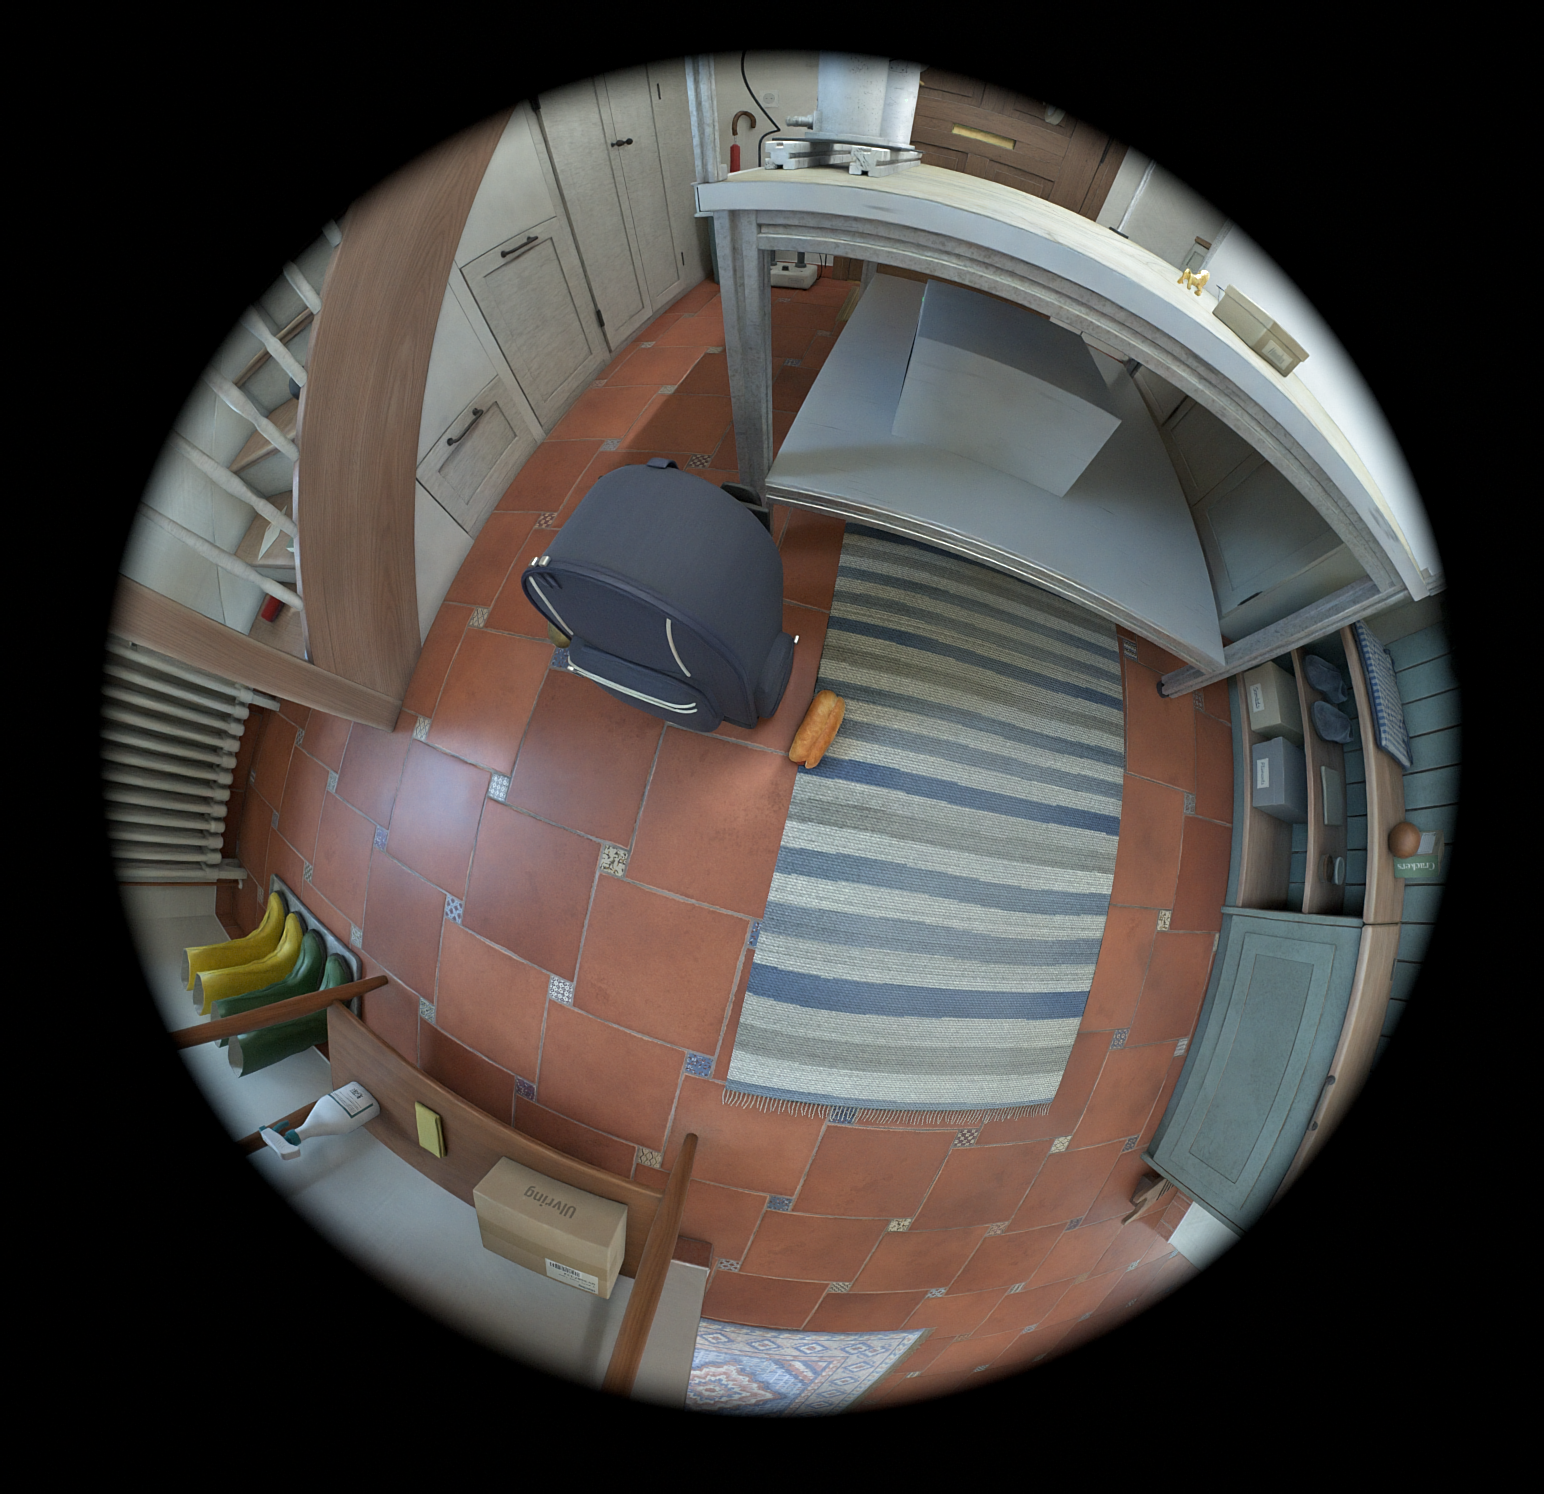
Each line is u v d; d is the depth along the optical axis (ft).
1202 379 0.651
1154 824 2.401
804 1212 1.749
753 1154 1.899
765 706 2.105
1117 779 2.469
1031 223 0.573
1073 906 2.272
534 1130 1.861
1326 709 1.553
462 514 2.661
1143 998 2.080
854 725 2.550
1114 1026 2.045
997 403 1.698
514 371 2.408
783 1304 1.407
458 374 1.907
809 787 2.465
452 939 2.200
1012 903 2.292
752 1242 1.653
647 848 2.393
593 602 1.244
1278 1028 1.160
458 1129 1.342
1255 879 2.046
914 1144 1.901
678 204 2.679
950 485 2.104
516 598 2.791
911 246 0.720
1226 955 1.952
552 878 2.335
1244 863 2.103
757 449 1.870
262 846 2.234
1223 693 2.666
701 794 2.470
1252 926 1.797
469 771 2.484
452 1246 0.817
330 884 2.218
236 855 2.171
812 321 3.811
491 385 2.267
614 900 2.316
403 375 1.462
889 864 2.362
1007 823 2.410
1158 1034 1.985
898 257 0.758
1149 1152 1.616
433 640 2.723
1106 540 2.065
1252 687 2.369
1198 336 0.508
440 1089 1.414
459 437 2.169
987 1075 2.007
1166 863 2.327
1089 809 2.422
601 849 2.389
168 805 1.178
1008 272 0.692
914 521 2.077
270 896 1.963
